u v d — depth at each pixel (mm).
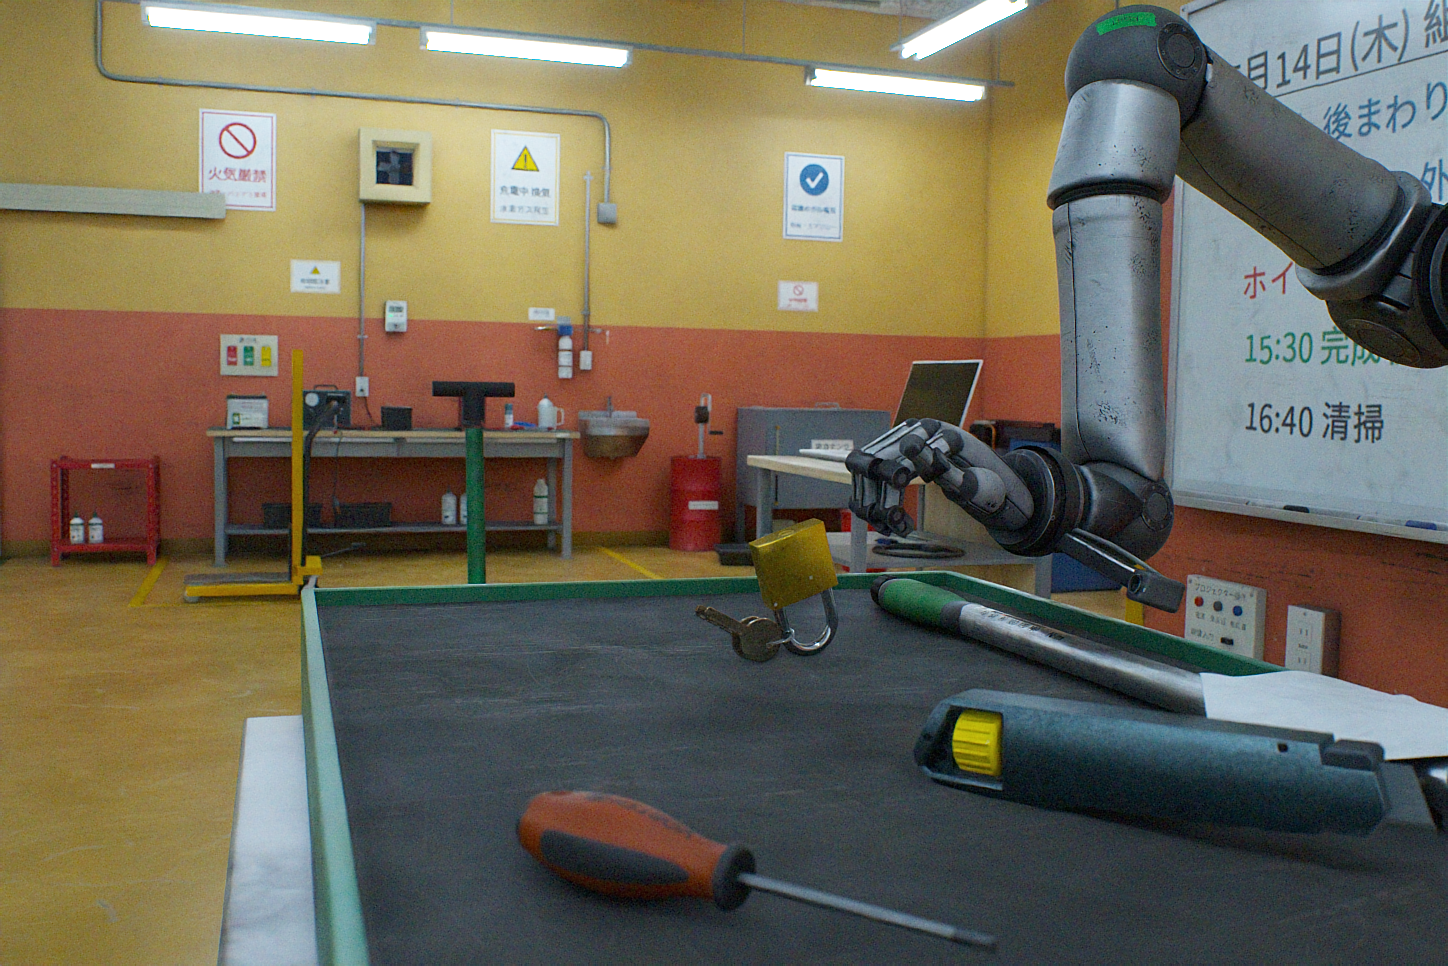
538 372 8784
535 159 8674
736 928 348
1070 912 362
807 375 9384
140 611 6159
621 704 590
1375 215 888
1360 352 1984
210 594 6395
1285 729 415
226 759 3810
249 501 8270
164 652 5261
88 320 7905
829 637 705
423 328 8530
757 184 9170
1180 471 2393
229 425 7772
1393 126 1918
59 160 7793
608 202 8820
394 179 8331
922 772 494
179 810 3349
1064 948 338
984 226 9741
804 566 688
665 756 509
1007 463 741
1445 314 870
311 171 8248
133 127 7908
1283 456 2142
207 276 8101
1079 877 388
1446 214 873
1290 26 2116
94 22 7798
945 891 376
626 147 8864
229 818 3300
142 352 8013
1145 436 793
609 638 742
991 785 465
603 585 886
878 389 9563
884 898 370
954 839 420
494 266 8646
